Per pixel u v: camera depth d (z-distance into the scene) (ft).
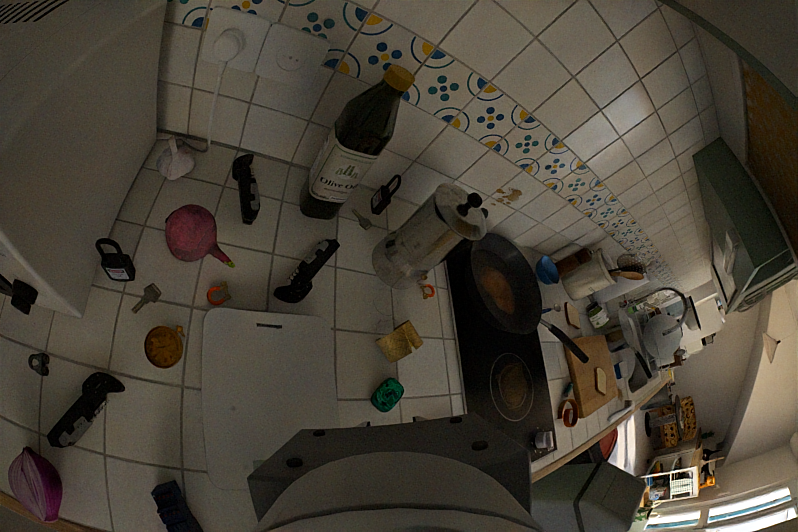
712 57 0.744
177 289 1.002
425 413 1.417
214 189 1.274
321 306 1.370
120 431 0.631
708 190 1.632
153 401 0.768
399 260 1.504
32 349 0.479
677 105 1.215
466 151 1.669
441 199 1.242
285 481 0.242
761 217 1.074
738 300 2.363
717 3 0.243
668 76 1.050
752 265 1.143
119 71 0.514
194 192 1.202
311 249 1.410
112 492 0.489
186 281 1.039
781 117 0.461
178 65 0.902
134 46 0.523
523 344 2.078
